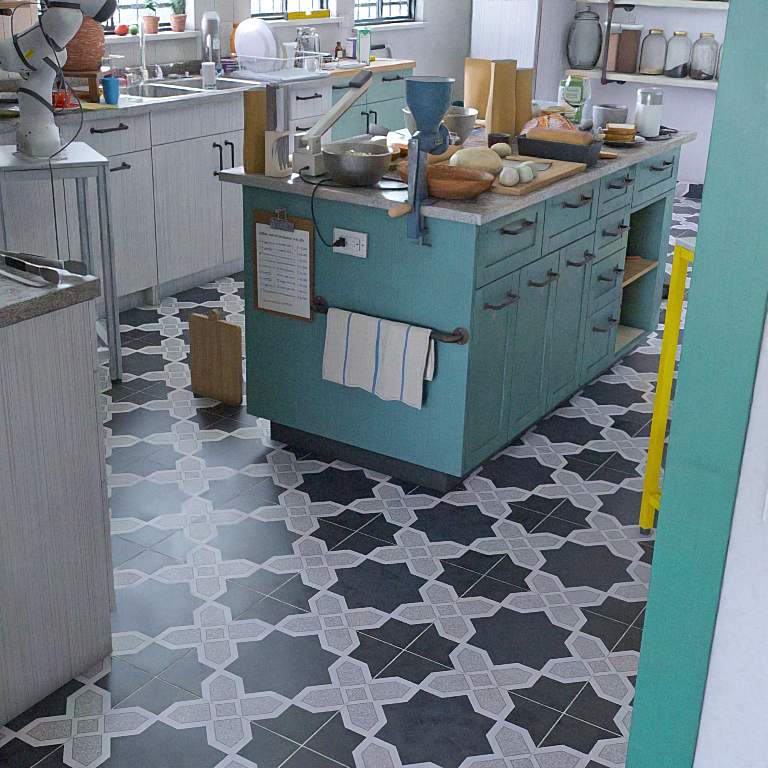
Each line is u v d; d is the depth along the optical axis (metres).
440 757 2.315
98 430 2.415
